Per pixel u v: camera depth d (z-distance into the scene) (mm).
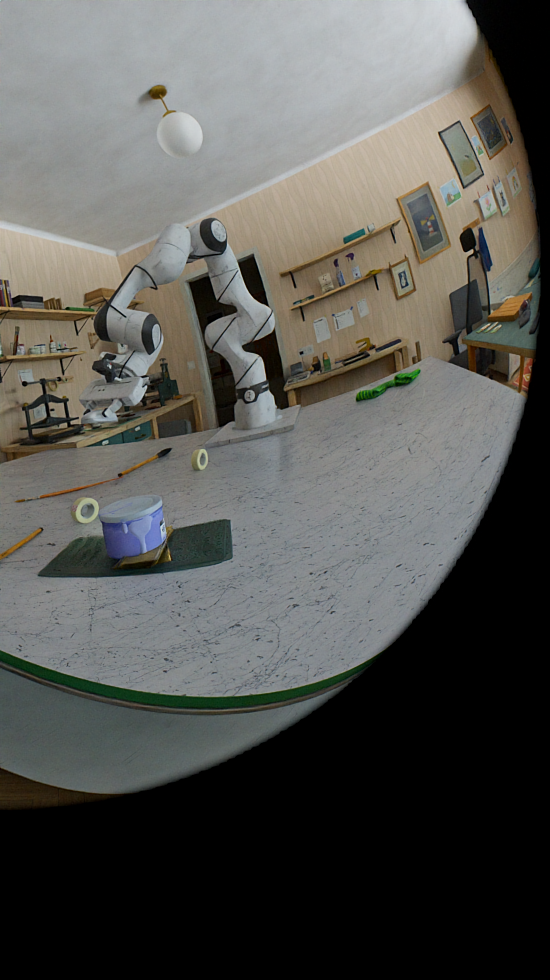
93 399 959
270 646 124
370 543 170
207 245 1066
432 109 1448
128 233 3907
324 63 1513
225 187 3138
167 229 1101
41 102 1939
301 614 143
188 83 1837
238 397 1052
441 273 1567
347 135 2274
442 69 984
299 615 143
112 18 1407
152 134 2307
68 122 2128
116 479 956
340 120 2076
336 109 1948
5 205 2991
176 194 3180
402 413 434
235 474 664
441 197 1537
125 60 1671
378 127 2068
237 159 2673
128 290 1077
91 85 1841
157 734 239
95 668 193
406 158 1853
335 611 111
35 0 1298
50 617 314
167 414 3693
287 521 349
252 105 2009
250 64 1645
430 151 1585
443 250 1539
